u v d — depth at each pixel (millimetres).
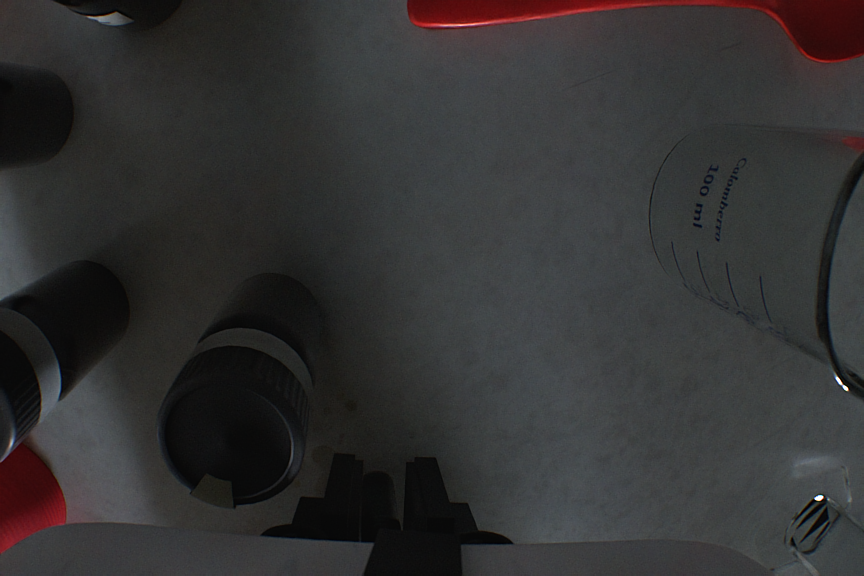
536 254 148
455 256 145
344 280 143
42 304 99
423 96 134
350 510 107
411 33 129
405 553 61
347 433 154
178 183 131
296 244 139
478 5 124
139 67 122
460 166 139
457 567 58
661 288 156
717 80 142
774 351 168
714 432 173
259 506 157
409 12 125
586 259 150
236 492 87
